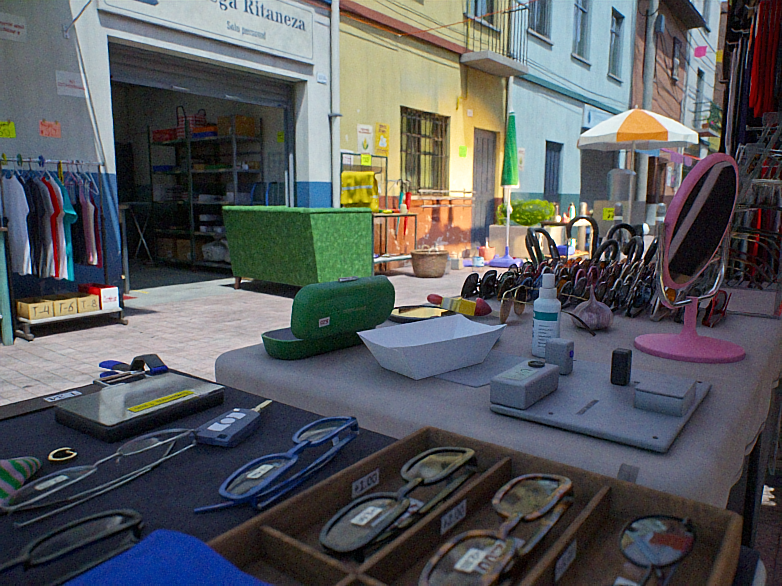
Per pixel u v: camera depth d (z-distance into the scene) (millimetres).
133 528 309
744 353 729
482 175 9991
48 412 534
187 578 257
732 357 710
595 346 785
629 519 349
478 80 9438
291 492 392
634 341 788
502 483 384
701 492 419
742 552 328
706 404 564
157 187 7968
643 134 9800
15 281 4384
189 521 356
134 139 8978
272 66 6103
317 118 6688
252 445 466
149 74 5396
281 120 7007
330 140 6890
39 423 508
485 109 9708
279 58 6166
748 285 1316
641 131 9846
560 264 1338
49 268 4058
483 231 10229
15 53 4239
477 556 285
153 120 8613
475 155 9754
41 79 4390
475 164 9783
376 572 279
